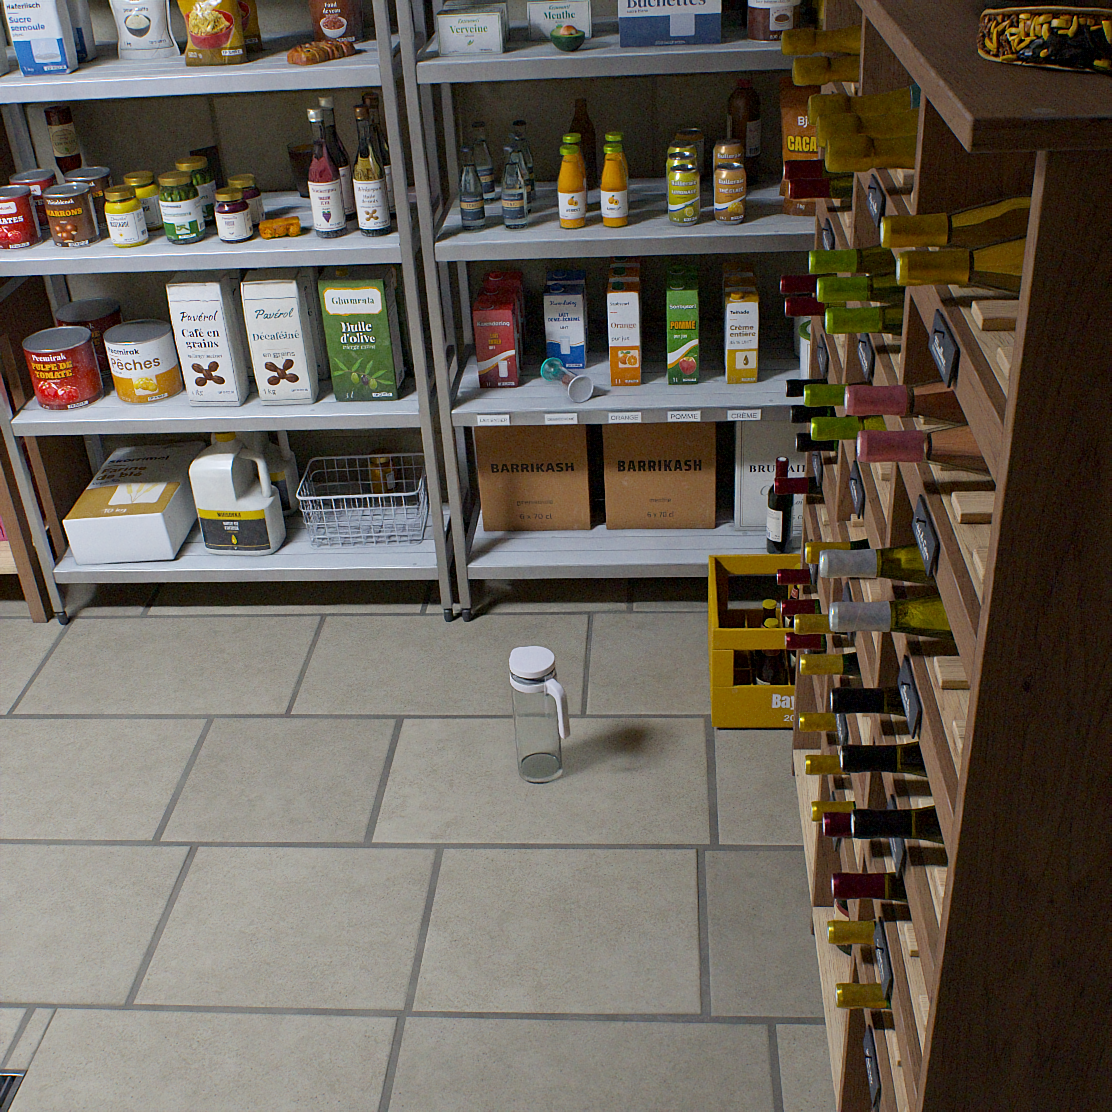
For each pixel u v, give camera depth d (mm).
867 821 1344
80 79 2699
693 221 2823
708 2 2598
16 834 2730
